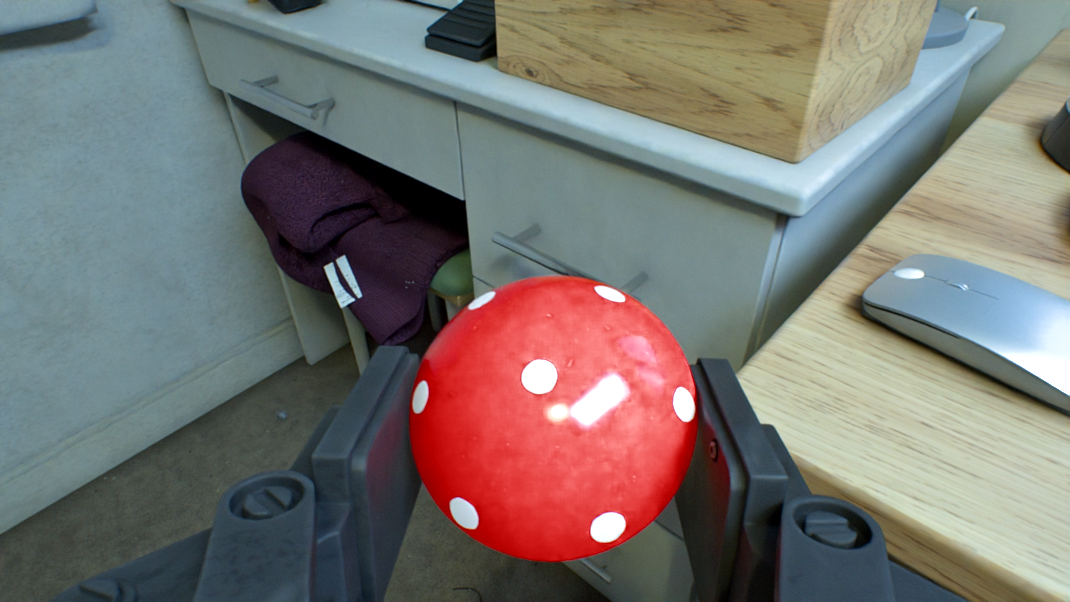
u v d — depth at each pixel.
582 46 0.564
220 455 1.233
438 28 0.698
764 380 0.295
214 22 0.935
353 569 0.098
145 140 1.049
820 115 0.469
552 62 0.596
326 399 1.339
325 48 0.755
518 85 0.619
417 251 0.916
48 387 1.090
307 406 1.325
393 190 0.981
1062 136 0.446
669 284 0.582
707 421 0.109
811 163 0.480
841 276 0.354
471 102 0.630
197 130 1.102
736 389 0.114
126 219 1.076
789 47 0.442
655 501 0.108
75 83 0.950
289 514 0.086
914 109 0.570
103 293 1.095
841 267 0.362
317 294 1.354
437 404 0.114
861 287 0.346
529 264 0.705
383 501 0.107
